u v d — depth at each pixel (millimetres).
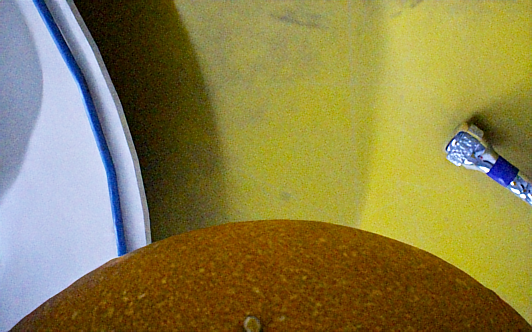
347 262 96
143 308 94
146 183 243
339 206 227
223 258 96
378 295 94
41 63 223
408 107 213
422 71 209
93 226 234
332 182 226
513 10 197
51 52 218
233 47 221
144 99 235
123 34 230
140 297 95
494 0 198
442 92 209
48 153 236
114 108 213
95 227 234
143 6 225
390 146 217
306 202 230
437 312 95
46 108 229
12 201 253
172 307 93
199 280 94
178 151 237
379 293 94
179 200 242
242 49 221
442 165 215
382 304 93
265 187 232
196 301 93
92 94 216
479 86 206
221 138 231
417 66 208
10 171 249
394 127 215
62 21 211
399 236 225
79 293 99
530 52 199
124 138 215
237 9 218
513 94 204
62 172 235
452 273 101
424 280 98
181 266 96
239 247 97
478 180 213
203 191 239
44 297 255
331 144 222
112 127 216
